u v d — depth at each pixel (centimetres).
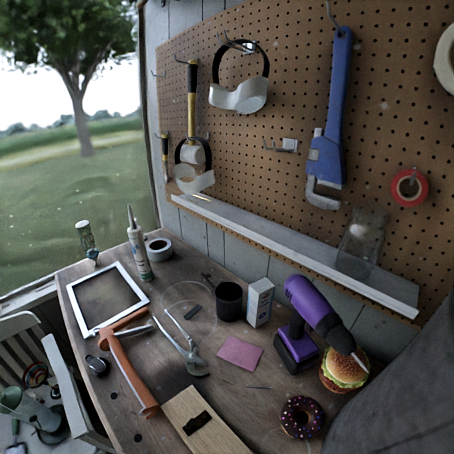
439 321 16.5
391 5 19.7
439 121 22.9
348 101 31.7
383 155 31.4
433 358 14.5
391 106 27.2
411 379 16.4
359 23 24.1
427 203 28.6
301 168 44.1
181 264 84.3
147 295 68.7
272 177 50.3
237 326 59.8
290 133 42.5
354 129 33.2
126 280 73.0
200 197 68.7
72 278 72.3
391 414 16.7
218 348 53.2
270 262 65.0
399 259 35.3
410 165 28.7
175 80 61.0
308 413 36.2
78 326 53.9
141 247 67.6
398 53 22.7
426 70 21.2
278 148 42.5
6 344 63.9
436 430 10.8
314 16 27.9
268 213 55.5
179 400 38.7
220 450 30.2
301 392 42.2
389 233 35.3
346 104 32.2
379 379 25.4
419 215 30.3
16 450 42.3
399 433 14.1
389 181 32.3
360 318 48.4
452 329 13.6
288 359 46.1
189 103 55.8
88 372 42.3
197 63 50.2
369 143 32.3
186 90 59.3
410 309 27.7
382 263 38.1
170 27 55.6
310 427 32.5
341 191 39.6
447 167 24.5
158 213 117.6
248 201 58.9
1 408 36.3
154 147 91.0
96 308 60.1
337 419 32.1
